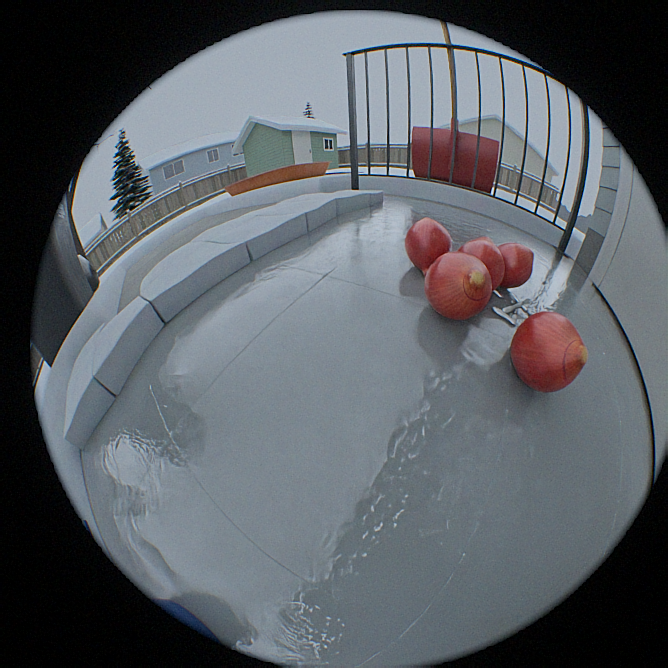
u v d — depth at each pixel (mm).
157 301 194
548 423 114
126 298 355
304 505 96
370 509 95
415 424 133
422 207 627
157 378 156
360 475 111
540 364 103
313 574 62
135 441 100
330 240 365
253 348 184
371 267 280
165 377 158
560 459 89
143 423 116
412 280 255
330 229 418
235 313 224
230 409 140
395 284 249
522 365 121
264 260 324
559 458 90
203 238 365
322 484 107
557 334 93
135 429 108
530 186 4005
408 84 310
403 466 113
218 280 280
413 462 114
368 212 533
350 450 122
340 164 7444
